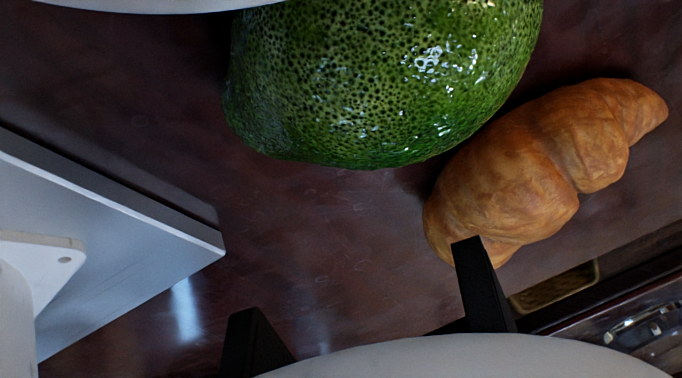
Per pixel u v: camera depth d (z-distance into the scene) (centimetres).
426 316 49.9
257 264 34.9
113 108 22.6
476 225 29.1
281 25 14.9
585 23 26.7
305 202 31.3
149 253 28.1
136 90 22.2
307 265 36.8
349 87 14.7
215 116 24.5
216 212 29.7
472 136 31.1
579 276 201.1
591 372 5.9
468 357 6.0
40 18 18.9
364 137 15.7
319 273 38.1
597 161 27.2
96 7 7.8
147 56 21.2
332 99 15.0
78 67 20.7
